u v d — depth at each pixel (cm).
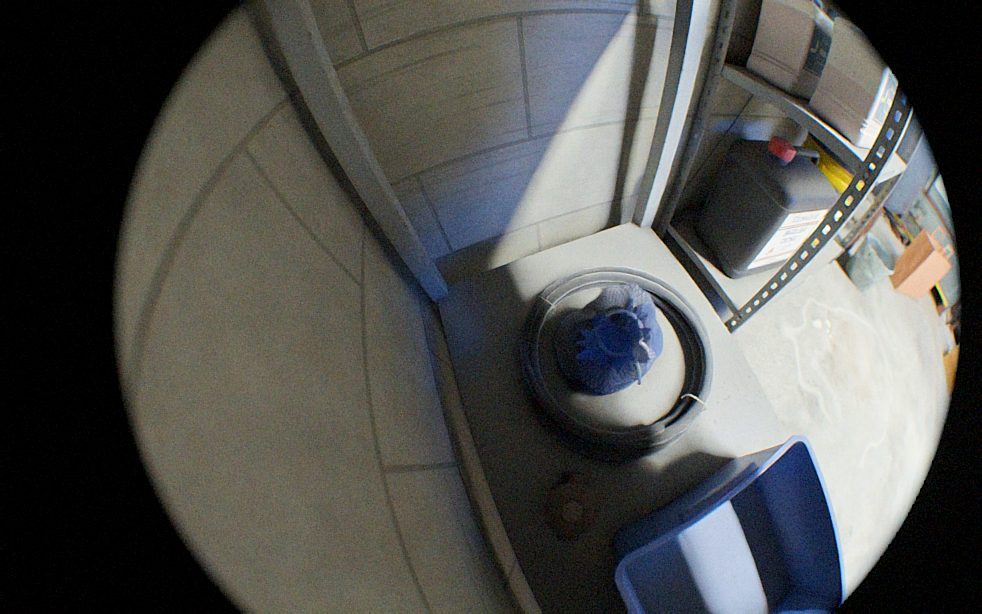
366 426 22.2
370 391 25.5
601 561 33.3
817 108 26.4
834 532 16.7
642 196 60.3
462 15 25.0
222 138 9.9
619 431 44.1
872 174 19.6
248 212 13.6
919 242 48.0
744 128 59.1
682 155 62.5
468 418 47.0
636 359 34.8
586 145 51.9
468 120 39.6
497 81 35.6
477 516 37.4
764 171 46.0
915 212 63.3
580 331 40.6
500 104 39.1
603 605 29.0
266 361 13.1
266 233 15.7
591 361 38.0
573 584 31.6
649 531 28.1
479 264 70.7
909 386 46.5
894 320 62.8
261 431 10.5
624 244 64.4
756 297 56.2
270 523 7.7
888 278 73.9
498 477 41.7
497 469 42.4
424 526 22.7
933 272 44.5
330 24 18.1
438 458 34.9
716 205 65.6
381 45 24.3
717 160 68.0
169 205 5.8
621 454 39.6
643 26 31.9
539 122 44.3
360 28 20.8
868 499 34.1
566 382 49.2
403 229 41.6
